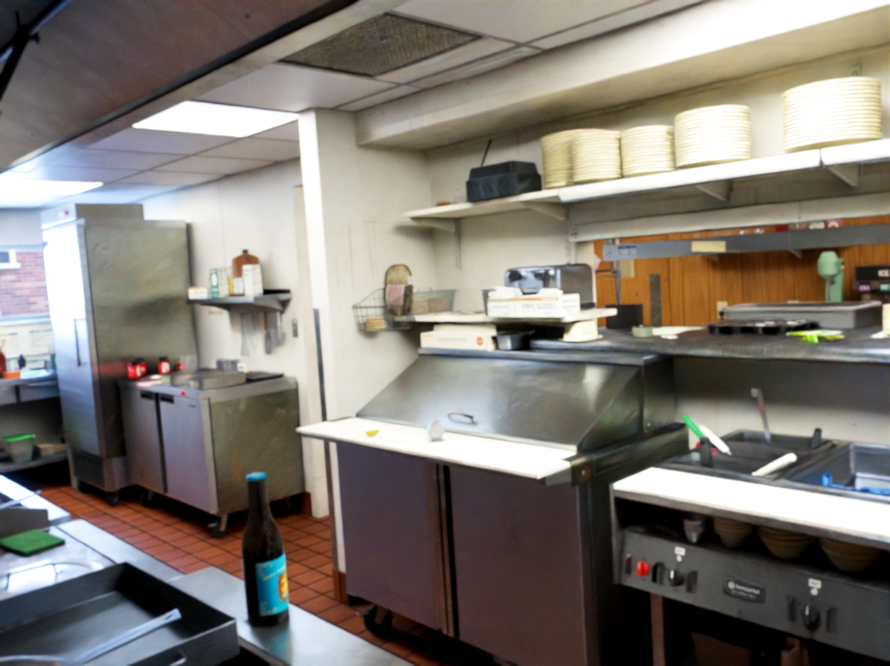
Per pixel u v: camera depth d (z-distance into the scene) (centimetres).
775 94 254.6
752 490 201.8
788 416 262.5
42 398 584.1
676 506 201.5
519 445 247.0
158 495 555.5
